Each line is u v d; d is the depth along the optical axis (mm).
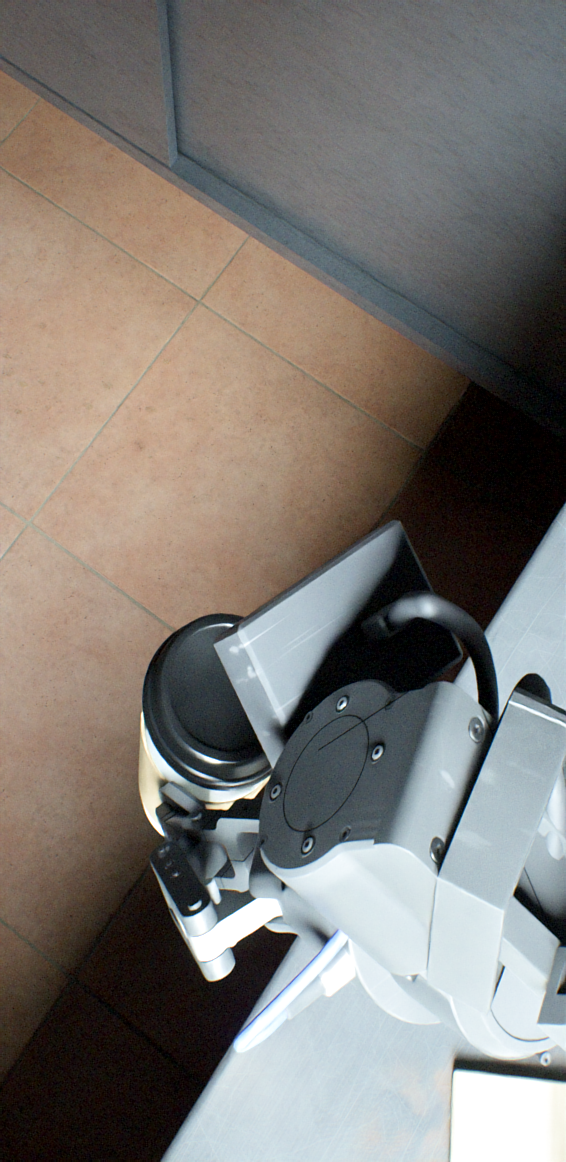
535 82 1627
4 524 2052
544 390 1923
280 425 2113
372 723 510
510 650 965
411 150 1801
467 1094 845
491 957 489
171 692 706
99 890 1858
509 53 1624
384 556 568
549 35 1579
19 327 2174
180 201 2261
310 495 2071
